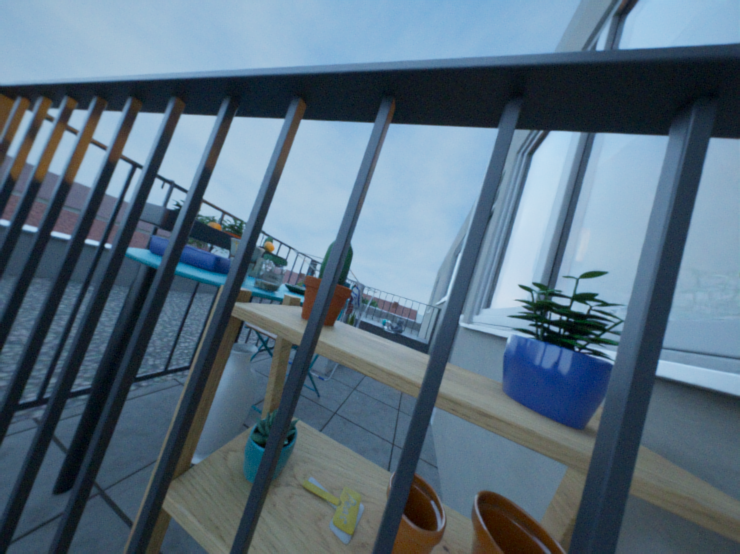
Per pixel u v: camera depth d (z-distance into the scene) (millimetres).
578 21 983
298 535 259
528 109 160
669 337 293
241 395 653
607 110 145
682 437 238
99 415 540
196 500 261
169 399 923
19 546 422
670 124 142
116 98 325
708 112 122
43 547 430
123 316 536
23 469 245
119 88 298
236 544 161
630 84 129
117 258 265
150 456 667
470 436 783
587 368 205
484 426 178
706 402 229
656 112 138
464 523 348
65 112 366
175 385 1024
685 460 231
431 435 1315
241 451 347
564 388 210
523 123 171
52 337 1079
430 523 285
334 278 173
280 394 481
